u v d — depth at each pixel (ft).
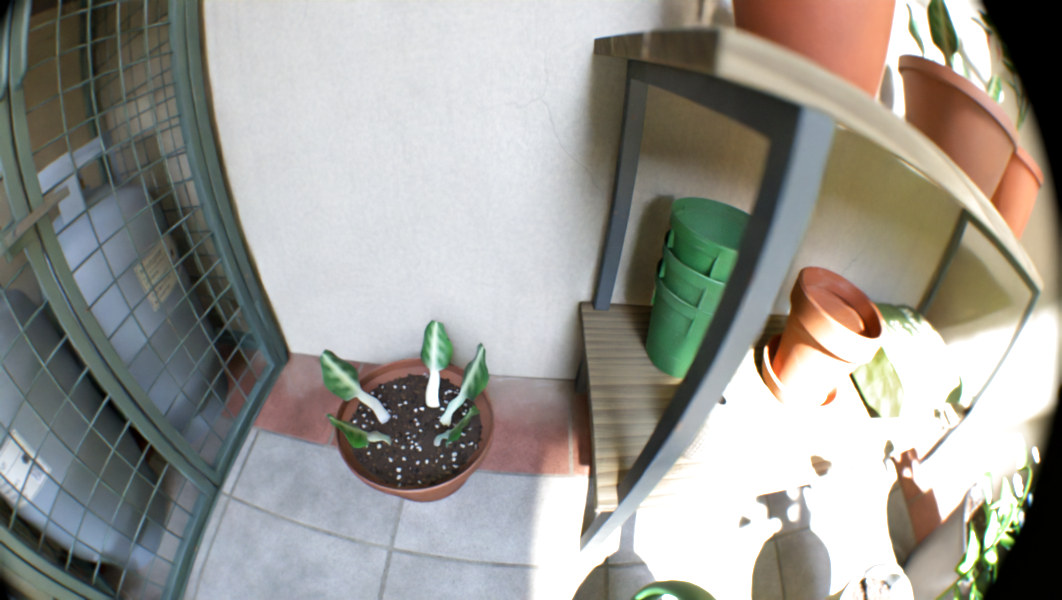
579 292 1.843
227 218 1.597
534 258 1.748
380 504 1.589
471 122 1.378
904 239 1.290
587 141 1.380
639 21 1.039
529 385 2.214
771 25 0.488
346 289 1.971
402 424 1.607
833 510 1.277
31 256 0.446
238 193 1.629
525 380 2.245
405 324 2.088
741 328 0.527
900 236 1.290
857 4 0.281
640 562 1.339
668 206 1.507
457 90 1.297
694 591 0.637
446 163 1.496
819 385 1.098
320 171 1.545
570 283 1.815
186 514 1.307
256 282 2.008
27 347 0.520
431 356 1.662
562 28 1.105
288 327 2.223
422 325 2.080
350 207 1.656
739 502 1.494
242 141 1.443
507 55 1.195
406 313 2.036
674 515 1.506
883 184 1.151
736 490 0.988
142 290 1.213
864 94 0.265
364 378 1.737
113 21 0.803
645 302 1.841
